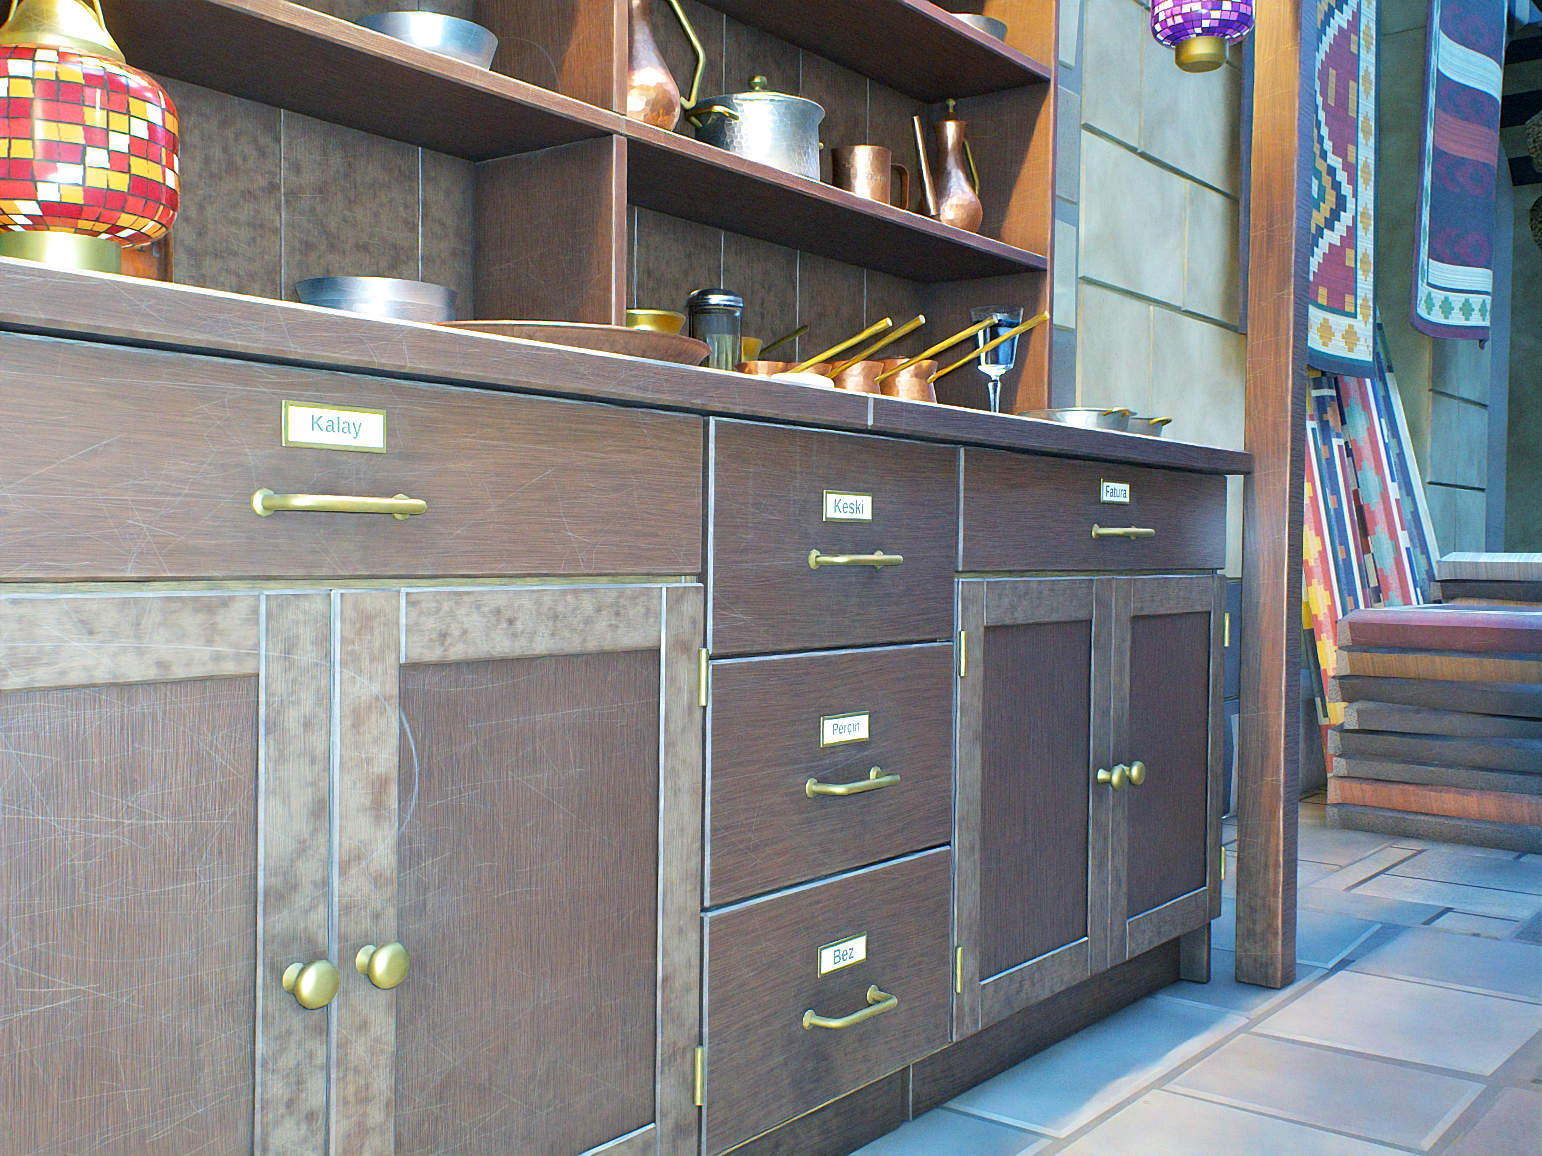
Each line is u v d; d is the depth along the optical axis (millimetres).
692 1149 1360
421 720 1114
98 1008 928
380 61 1459
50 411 891
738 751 1399
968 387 2586
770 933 1444
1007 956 1816
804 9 2169
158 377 943
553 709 1219
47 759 899
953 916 1713
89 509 911
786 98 1974
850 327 2462
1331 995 2300
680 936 1340
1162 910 2156
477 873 1160
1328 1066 1985
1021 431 1751
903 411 1555
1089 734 1973
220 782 987
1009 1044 1939
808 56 2355
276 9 1355
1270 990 2318
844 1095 1581
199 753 975
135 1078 948
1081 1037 2077
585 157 1723
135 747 941
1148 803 2124
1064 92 3042
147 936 951
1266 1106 1836
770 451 1426
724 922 1389
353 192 1701
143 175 930
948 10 2602
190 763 970
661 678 1315
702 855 1371
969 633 1720
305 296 1543
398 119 1655
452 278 1813
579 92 1727
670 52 2107
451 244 1811
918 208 2446
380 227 1730
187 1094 976
